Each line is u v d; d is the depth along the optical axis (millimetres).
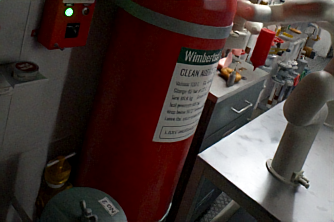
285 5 1161
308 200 1043
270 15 1300
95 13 1195
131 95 1027
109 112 1079
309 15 1093
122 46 1046
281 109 1668
